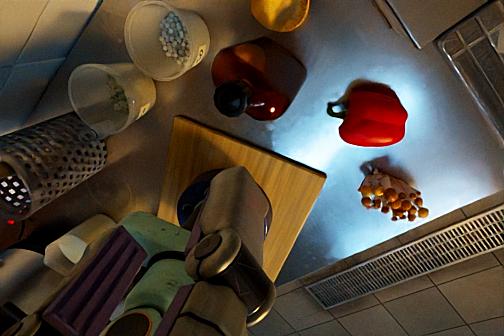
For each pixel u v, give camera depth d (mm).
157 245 404
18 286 646
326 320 1855
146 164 599
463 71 397
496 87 397
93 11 493
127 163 610
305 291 1789
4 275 656
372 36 408
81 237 619
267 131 506
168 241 402
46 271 690
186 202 543
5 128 605
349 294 1715
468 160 449
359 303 1729
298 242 594
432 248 1528
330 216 550
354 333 1847
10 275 658
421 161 467
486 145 434
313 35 425
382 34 404
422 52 403
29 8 393
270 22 412
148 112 545
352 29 410
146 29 435
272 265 622
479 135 431
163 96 524
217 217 70
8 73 470
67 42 512
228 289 54
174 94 517
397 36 401
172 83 509
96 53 518
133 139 580
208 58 476
